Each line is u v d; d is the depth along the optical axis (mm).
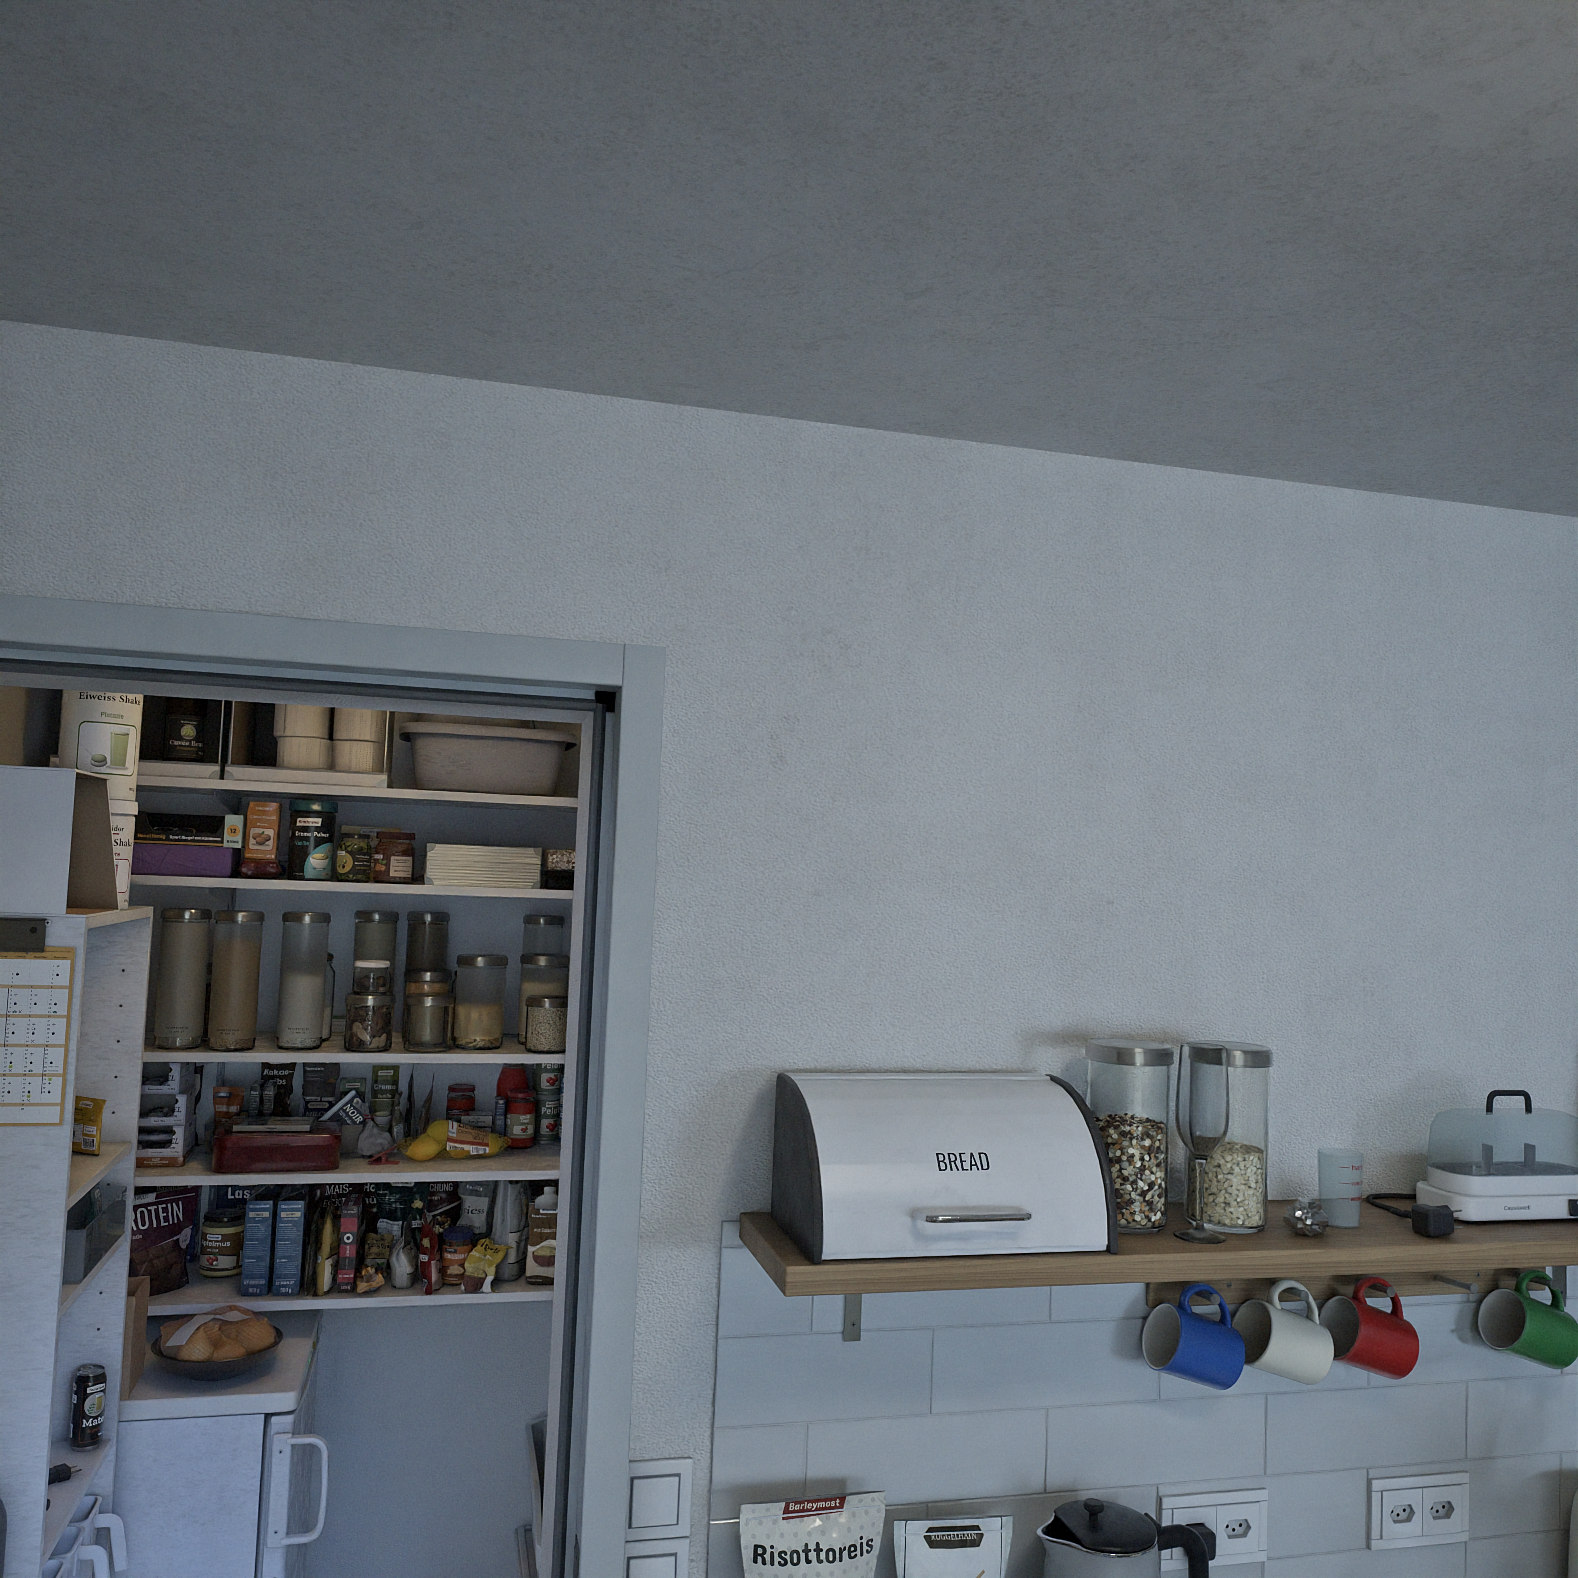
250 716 3080
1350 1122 1776
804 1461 1567
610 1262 1473
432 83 956
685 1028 1564
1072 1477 1647
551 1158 3065
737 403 1585
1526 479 1752
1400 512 1841
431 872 2929
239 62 940
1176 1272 1460
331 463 1497
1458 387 1446
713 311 1327
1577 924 1880
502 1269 2987
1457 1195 1651
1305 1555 1723
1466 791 1846
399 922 3253
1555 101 924
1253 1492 1697
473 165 1066
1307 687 1791
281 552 1479
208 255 1247
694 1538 1538
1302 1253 1499
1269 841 1766
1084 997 1690
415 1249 2979
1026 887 1678
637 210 1129
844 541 1641
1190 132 979
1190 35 868
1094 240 1149
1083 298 1264
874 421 1629
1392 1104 1793
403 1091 3236
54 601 1367
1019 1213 1395
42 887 2014
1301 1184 1753
